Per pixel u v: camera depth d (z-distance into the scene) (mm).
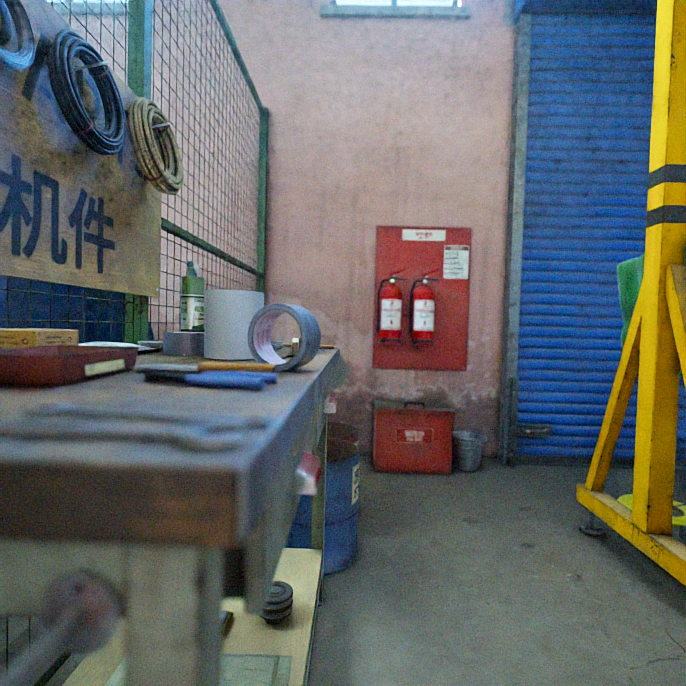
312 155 3031
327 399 1017
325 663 1174
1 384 466
